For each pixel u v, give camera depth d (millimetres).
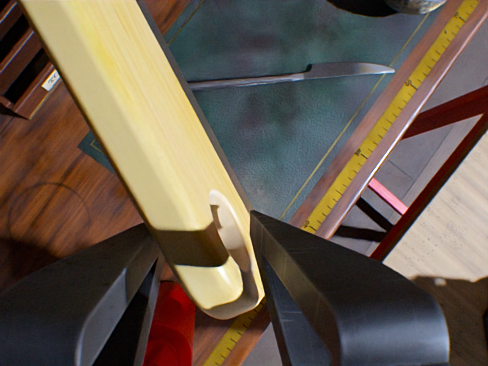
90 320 72
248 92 463
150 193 113
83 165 444
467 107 633
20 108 407
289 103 467
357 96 475
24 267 437
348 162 473
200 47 459
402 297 76
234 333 457
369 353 71
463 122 1445
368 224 1406
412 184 1424
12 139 438
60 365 67
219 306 123
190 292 120
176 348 295
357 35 476
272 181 464
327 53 473
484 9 492
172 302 360
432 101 1435
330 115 472
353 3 477
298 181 467
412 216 504
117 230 447
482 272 499
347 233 1398
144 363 282
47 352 67
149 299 118
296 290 95
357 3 477
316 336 111
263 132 464
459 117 668
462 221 498
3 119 437
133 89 114
